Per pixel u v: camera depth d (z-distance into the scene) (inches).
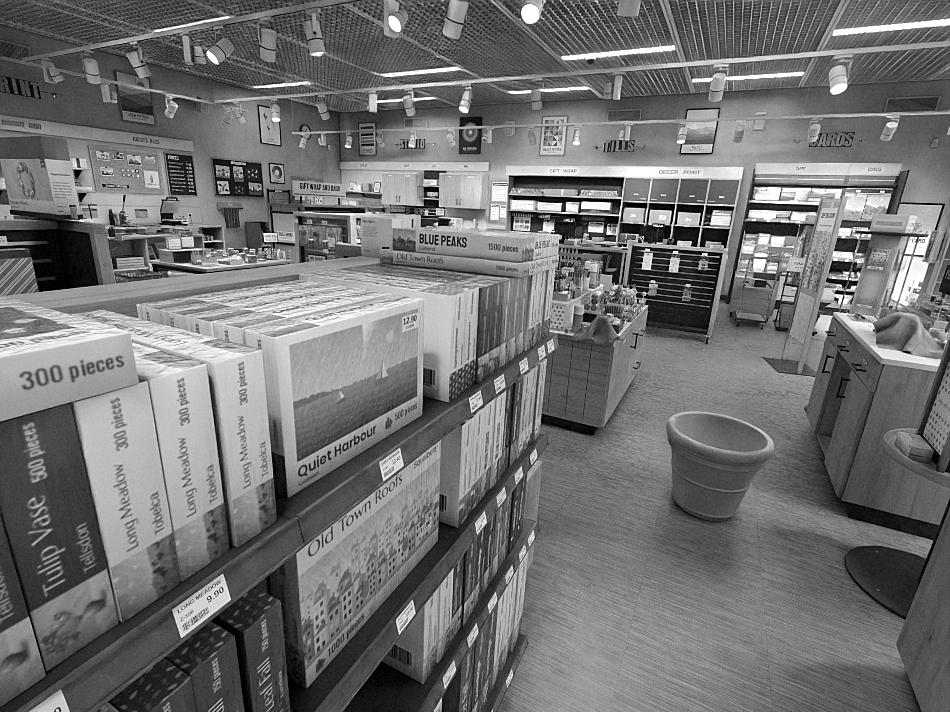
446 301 30.44
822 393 128.20
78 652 13.85
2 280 72.80
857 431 95.69
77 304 23.98
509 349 40.87
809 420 136.60
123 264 242.97
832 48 234.23
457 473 36.08
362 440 25.27
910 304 122.92
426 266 42.42
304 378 20.87
